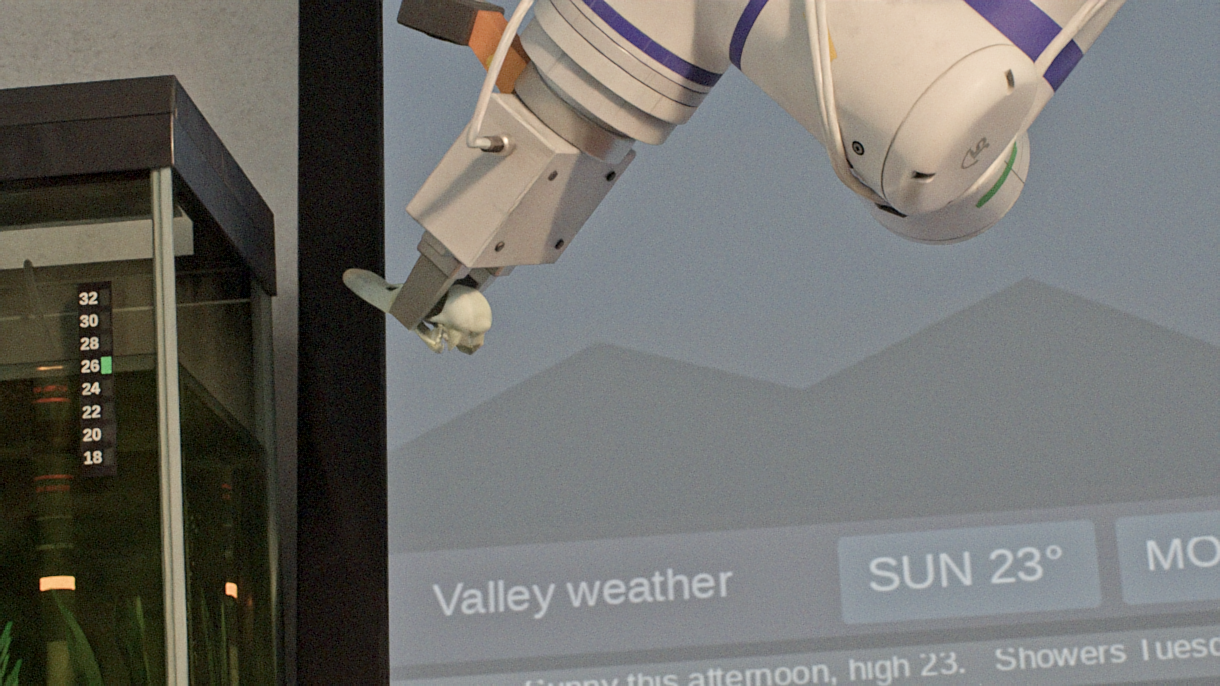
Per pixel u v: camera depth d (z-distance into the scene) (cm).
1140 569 196.2
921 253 206.1
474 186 177.6
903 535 198.5
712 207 208.7
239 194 196.6
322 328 207.0
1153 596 195.5
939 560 197.6
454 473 202.8
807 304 205.3
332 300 207.8
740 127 210.9
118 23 229.2
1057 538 197.5
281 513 221.8
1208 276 203.7
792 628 196.7
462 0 181.5
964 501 199.0
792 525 199.4
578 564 199.6
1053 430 200.4
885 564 197.8
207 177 186.7
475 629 198.4
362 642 198.2
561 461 202.5
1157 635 194.4
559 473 202.1
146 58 228.6
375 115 213.1
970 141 170.5
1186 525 197.1
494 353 205.9
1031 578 196.6
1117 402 200.8
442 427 204.1
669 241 208.0
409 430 204.2
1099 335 202.7
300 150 212.5
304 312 207.6
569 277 207.6
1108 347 202.3
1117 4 185.0
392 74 214.8
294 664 219.8
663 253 207.7
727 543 199.3
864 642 195.9
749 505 200.2
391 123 213.3
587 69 175.8
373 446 203.4
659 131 178.8
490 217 177.4
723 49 175.4
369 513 201.6
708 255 207.3
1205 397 200.4
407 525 201.6
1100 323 203.0
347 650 198.0
